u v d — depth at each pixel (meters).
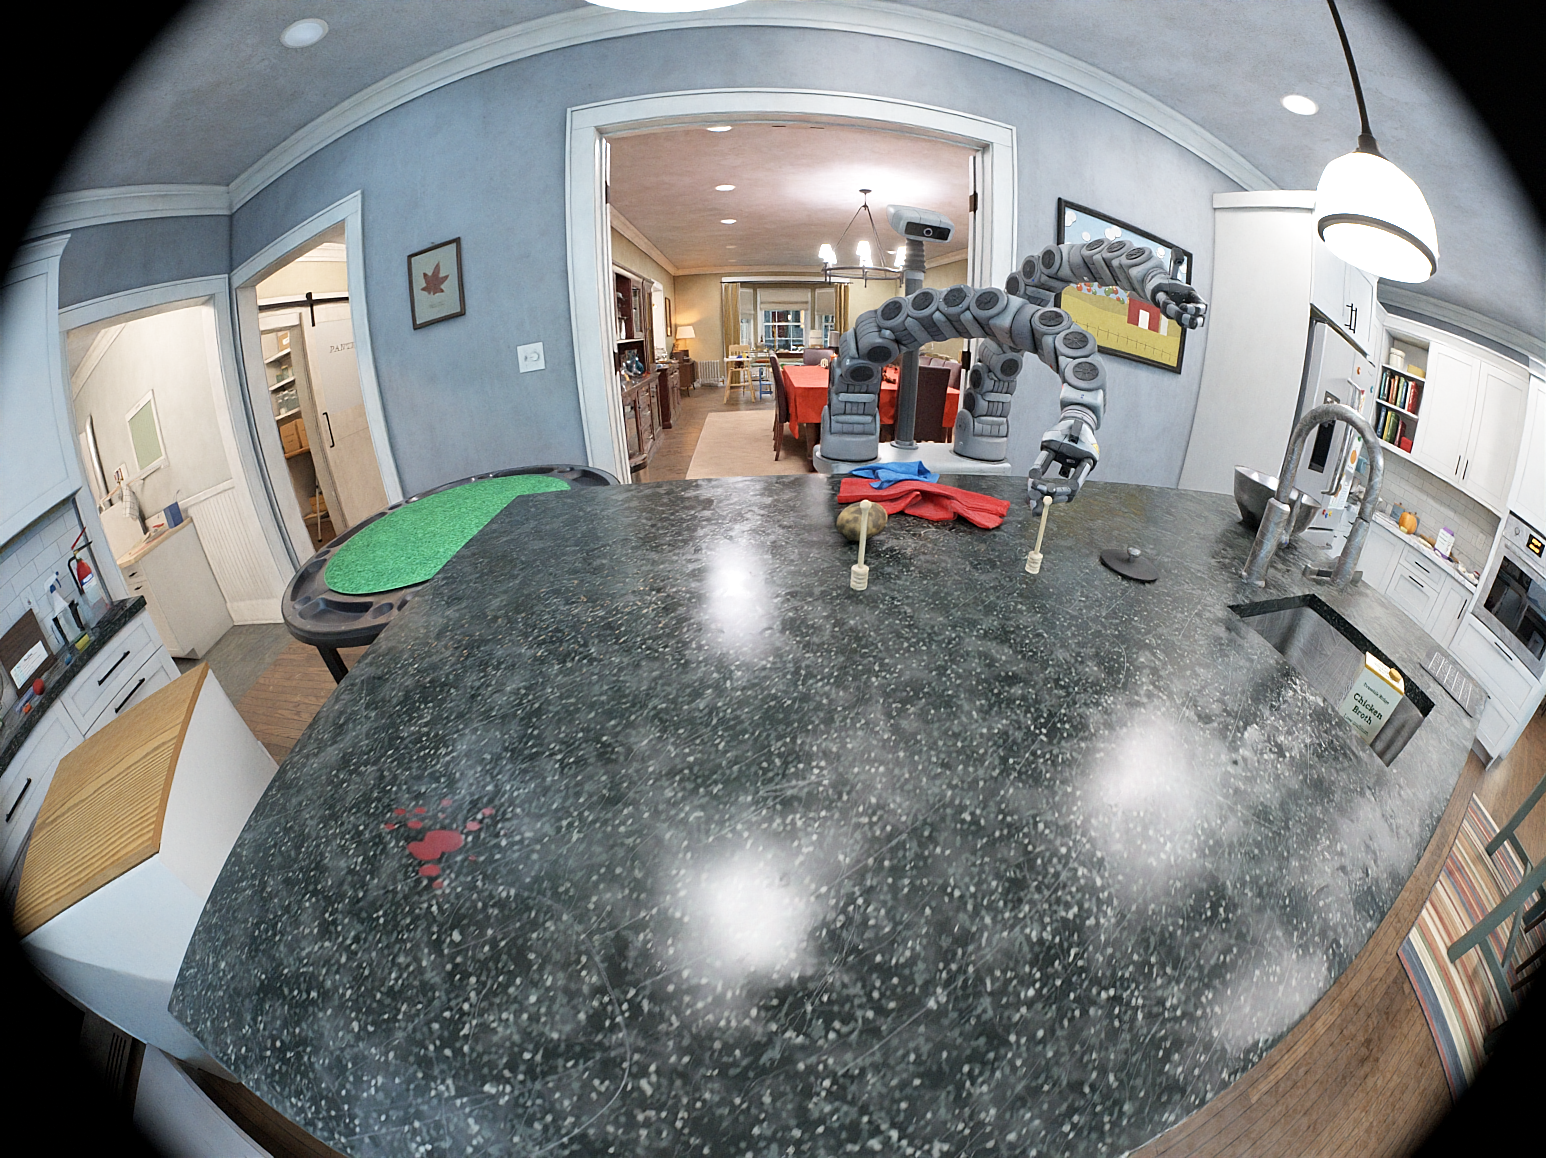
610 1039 0.167
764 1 0.825
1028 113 1.149
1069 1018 0.163
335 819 0.248
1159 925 0.196
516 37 0.757
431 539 1.128
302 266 1.853
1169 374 1.808
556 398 1.704
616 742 0.360
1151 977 0.168
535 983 0.188
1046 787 0.311
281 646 1.801
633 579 0.589
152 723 0.350
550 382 1.666
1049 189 1.351
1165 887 0.218
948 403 3.591
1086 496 0.906
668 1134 0.124
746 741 0.365
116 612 0.445
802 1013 0.189
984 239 1.536
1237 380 1.564
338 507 2.907
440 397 1.607
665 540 0.689
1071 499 0.601
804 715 0.390
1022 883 0.247
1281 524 0.509
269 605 1.942
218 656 1.633
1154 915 0.203
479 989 0.175
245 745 0.618
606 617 0.515
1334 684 0.486
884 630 0.493
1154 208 1.337
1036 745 0.348
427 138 0.965
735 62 1.036
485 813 0.287
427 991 0.163
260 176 0.667
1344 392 1.096
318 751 0.302
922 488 0.769
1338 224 0.236
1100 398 0.577
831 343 8.326
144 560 1.077
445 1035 0.143
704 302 8.990
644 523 0.748
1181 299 0.485
